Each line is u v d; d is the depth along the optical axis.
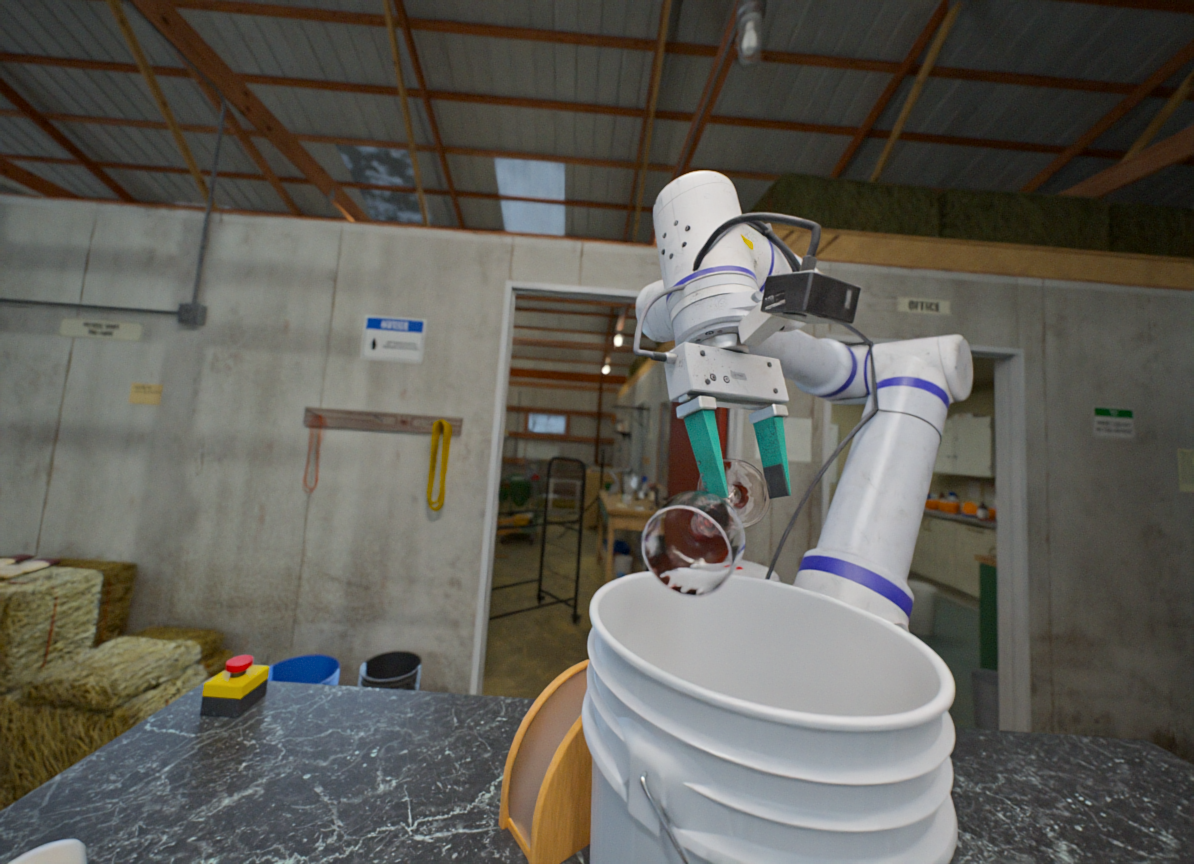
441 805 0.603
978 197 2.364
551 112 4.877
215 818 0.560
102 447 2.038
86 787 0.593
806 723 0.261
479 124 5.066
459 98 4.754
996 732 0.858
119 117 5.221
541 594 3.649
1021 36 3.995
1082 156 5.011
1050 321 2.234
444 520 2.058
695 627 0.544
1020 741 0.834
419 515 2.056
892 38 4.066
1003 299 2.237
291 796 0.601
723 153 5.216
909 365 0.841
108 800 0.575
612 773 0.325
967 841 0.604
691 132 2.314
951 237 2.342
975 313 2.225
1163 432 2.202
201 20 4.243
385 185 5.884
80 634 1.766
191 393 2.072
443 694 0.857
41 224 2.119
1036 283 2.250
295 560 2.022
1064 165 4.930
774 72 4.381
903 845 0.272
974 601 4.303
